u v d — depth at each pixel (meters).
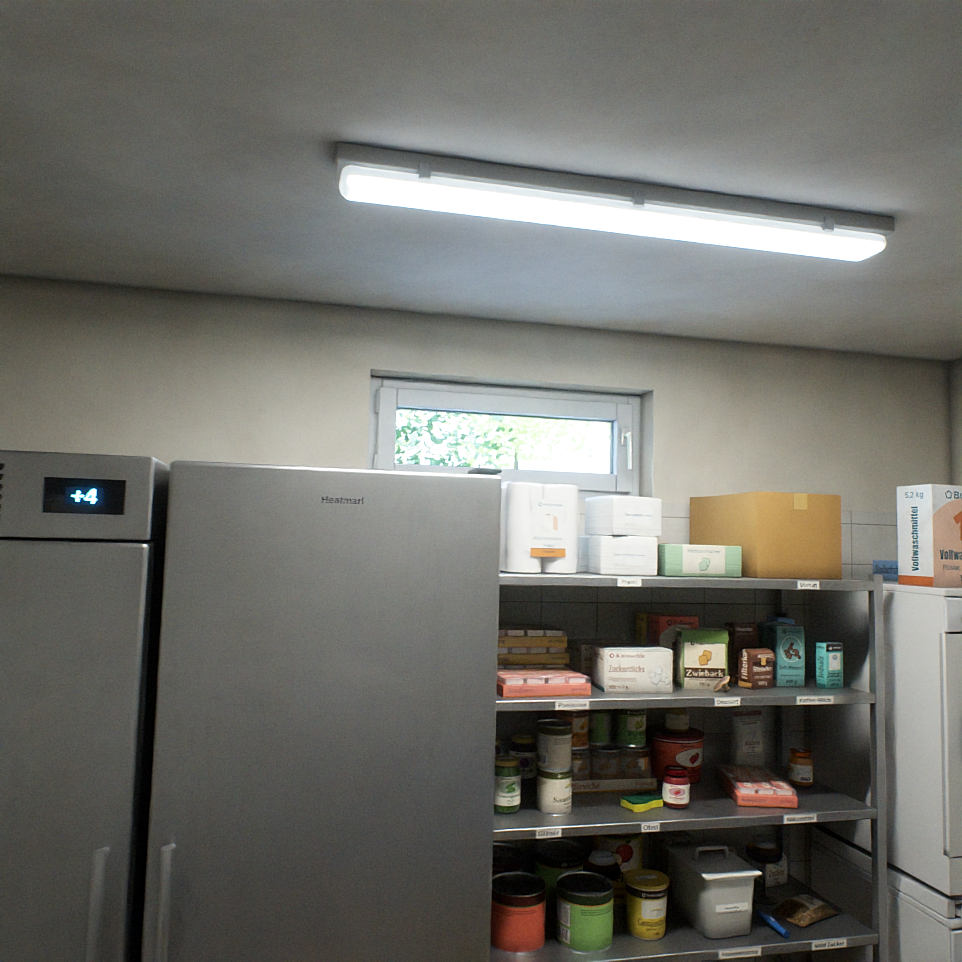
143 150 1.584
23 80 1.348
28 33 1.220
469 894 1.695
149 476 1.616
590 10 1.133
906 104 1.348
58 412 2.394
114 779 1.557
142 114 1.447
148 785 1.731
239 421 2.510
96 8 1.157
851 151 1.512
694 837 2.750
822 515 2.448
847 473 2.993
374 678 1.683
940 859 2.221
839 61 1.235
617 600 2.750
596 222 1.689
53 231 2.026
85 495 1.585
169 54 1.264
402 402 2.722
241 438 2.508
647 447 2.868
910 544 2.407
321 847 1.634
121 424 2.431
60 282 2.422
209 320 2.512
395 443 2.737
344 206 1.825
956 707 2.234
